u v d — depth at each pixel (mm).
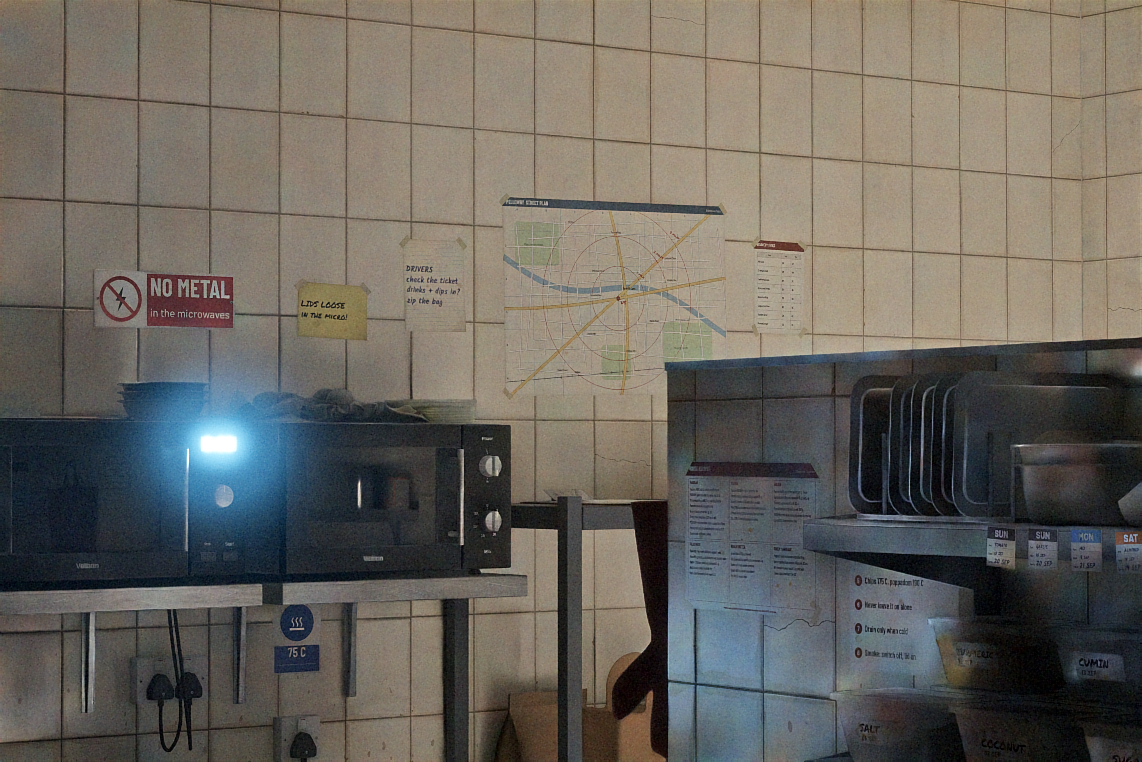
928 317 6186
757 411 3631
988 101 6313
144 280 5028
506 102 5518
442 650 5396
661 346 5733
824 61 6021
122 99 5016
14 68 4890
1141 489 2642
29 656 4880
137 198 5029
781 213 5938
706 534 3718
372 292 5320
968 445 2878
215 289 5114
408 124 5380
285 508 4727
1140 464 2706
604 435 5642
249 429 4846
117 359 4996
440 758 5387
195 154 5100
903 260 6145
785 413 3580
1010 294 6340
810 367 3537
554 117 5587
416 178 5386
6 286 4871
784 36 5955
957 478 2875
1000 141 6333
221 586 4621
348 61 5301
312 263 5243
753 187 5893
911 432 2928
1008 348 3223
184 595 4579
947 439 2907
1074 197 6472
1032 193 6390
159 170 5055
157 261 5048
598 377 5635
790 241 5951
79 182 4960
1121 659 2870
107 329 4985
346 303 5283
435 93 5418
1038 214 6400
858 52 6080
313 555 4755
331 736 5242
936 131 6214
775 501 3592
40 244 4912
